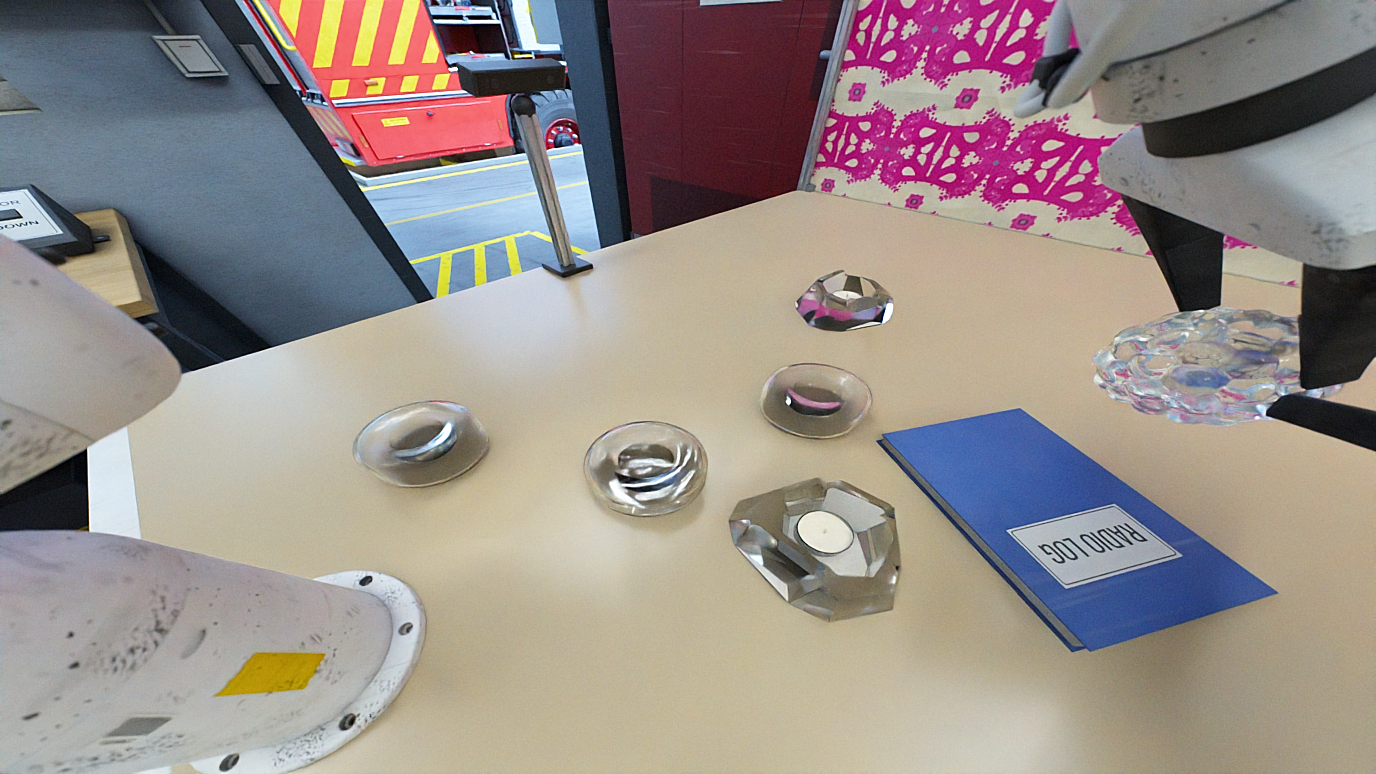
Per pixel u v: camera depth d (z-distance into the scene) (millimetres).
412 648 252
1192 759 216
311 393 449
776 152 1237
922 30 690
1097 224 701
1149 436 387
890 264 679
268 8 2812
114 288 635
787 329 534
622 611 275
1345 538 308
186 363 706
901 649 256
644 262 697
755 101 1176
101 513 340
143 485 358
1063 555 285
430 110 3489
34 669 113
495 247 2425
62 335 100
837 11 931
